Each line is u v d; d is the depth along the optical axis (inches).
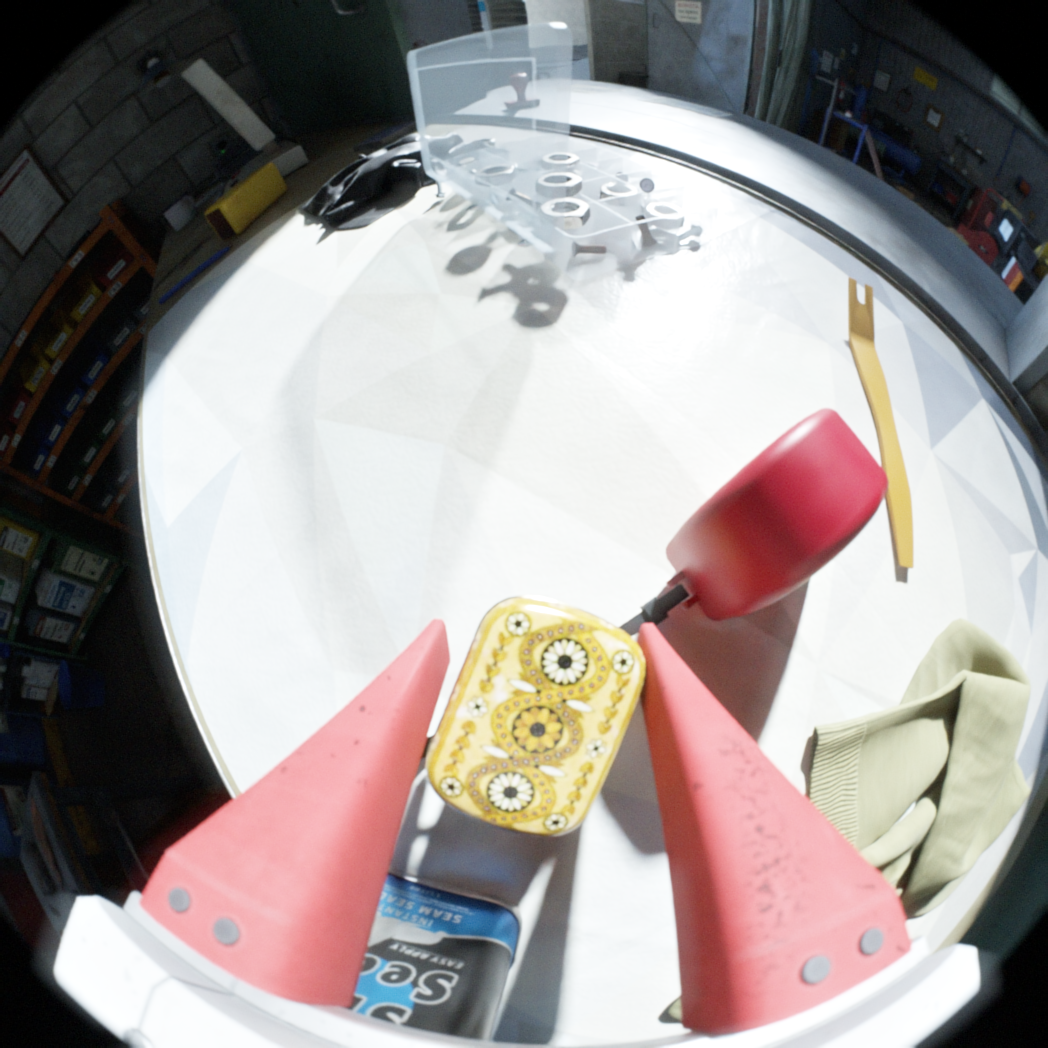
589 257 7.79
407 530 5.96
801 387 5.96
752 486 3.11
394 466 6.40
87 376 30.19
